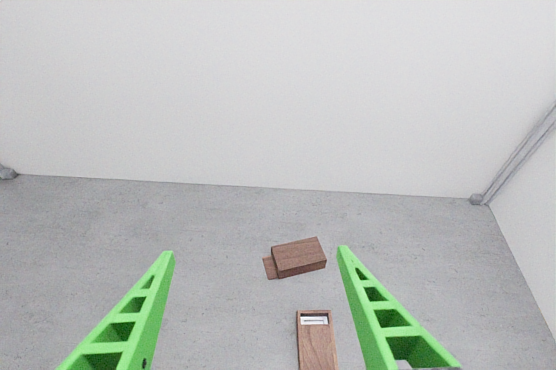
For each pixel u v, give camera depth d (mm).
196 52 446
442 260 552
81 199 634
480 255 560
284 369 434
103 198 636
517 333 471
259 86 481
